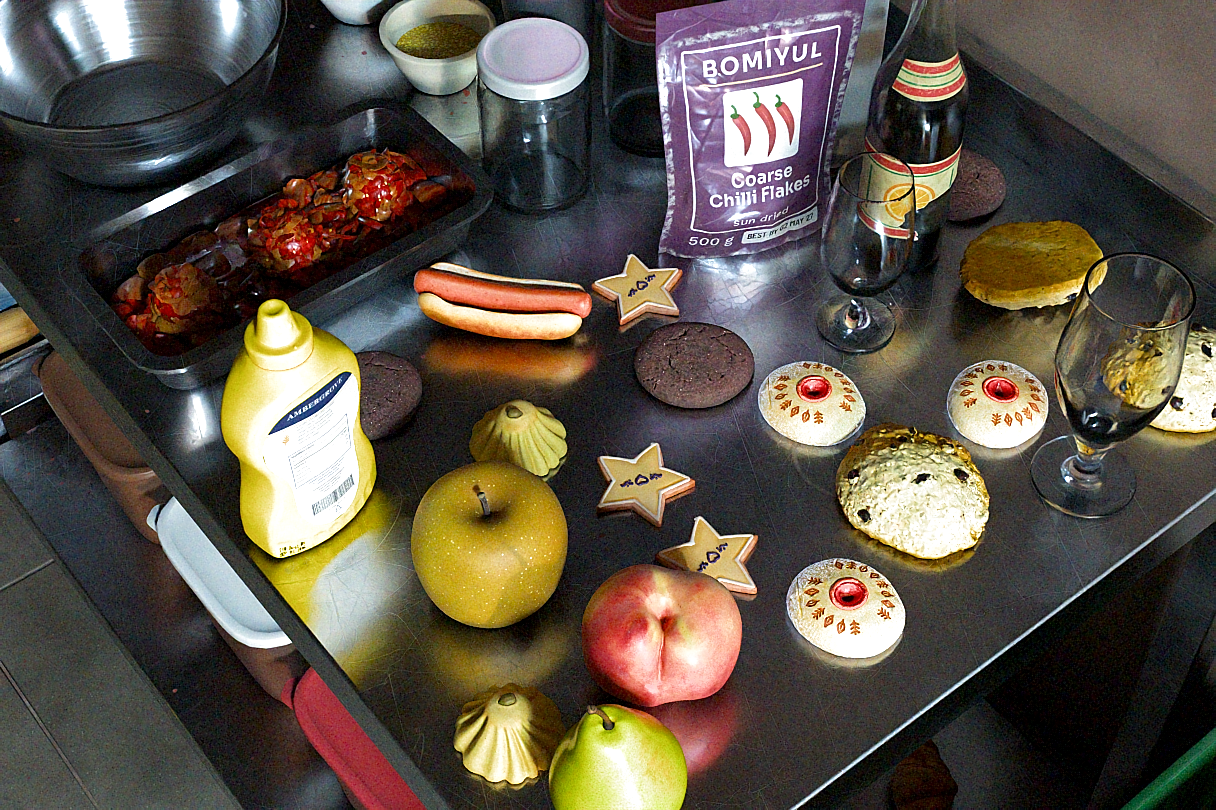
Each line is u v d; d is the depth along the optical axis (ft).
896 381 4.210
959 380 4.150
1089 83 4.562
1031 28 4.634
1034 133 4.626
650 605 3.506
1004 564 3.864
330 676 3.774
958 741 6.090
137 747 6.839
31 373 7.209
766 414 4.112
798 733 3.595
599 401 4.173
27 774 6.765
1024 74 4.737
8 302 7.368
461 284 4.252
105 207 4.613
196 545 5.999
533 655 3.718
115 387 4.209
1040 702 6.152
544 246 4.512
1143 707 5.258
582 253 4.495
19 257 4.495
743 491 3.998
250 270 4.342
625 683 3.486
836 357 4.261
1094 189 4.547
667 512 3.960
